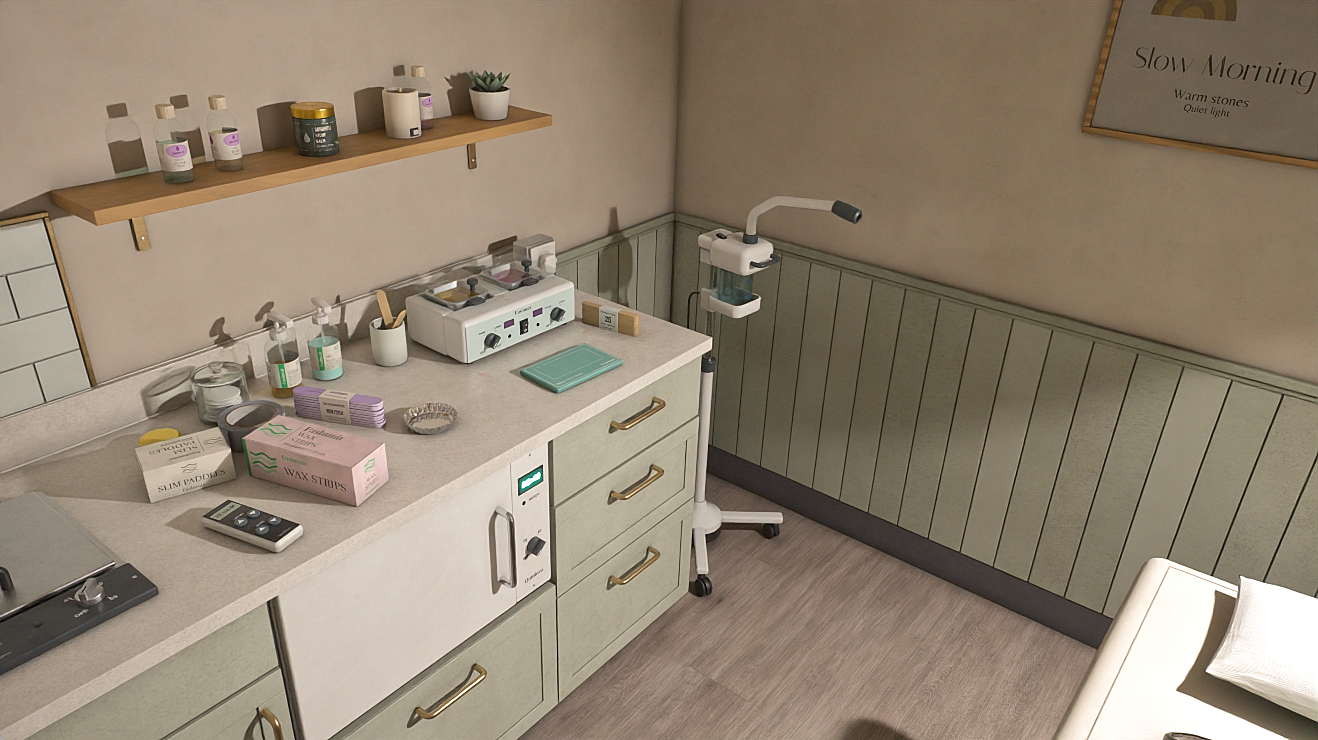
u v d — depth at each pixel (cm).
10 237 148.6
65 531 141.9
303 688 149.0
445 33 201.9
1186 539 225.2
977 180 227.0
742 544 284.7
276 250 186.2
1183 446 218.1
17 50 142.4
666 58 263.6
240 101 171.3
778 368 283.8
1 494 152.4
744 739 219.9
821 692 233.5
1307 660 137.4
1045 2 204.6
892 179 240.5
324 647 149.8
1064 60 206.2
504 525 176.6
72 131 151.5
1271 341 200.4
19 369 155.5
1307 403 199.5
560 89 234.4
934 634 253.2
